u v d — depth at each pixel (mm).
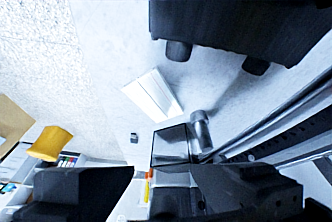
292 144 113
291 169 255
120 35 82
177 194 294
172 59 72
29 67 570
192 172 110
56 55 534
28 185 1409
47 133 1082
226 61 100
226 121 186
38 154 938
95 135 1361
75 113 978
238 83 121
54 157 1065
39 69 591
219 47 59
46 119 1059
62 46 500
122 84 122
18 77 618
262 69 74
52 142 1076
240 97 139
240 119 182
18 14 361
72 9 64
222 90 130
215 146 285
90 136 1388
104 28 77
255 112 166
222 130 213
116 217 1718
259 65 73
